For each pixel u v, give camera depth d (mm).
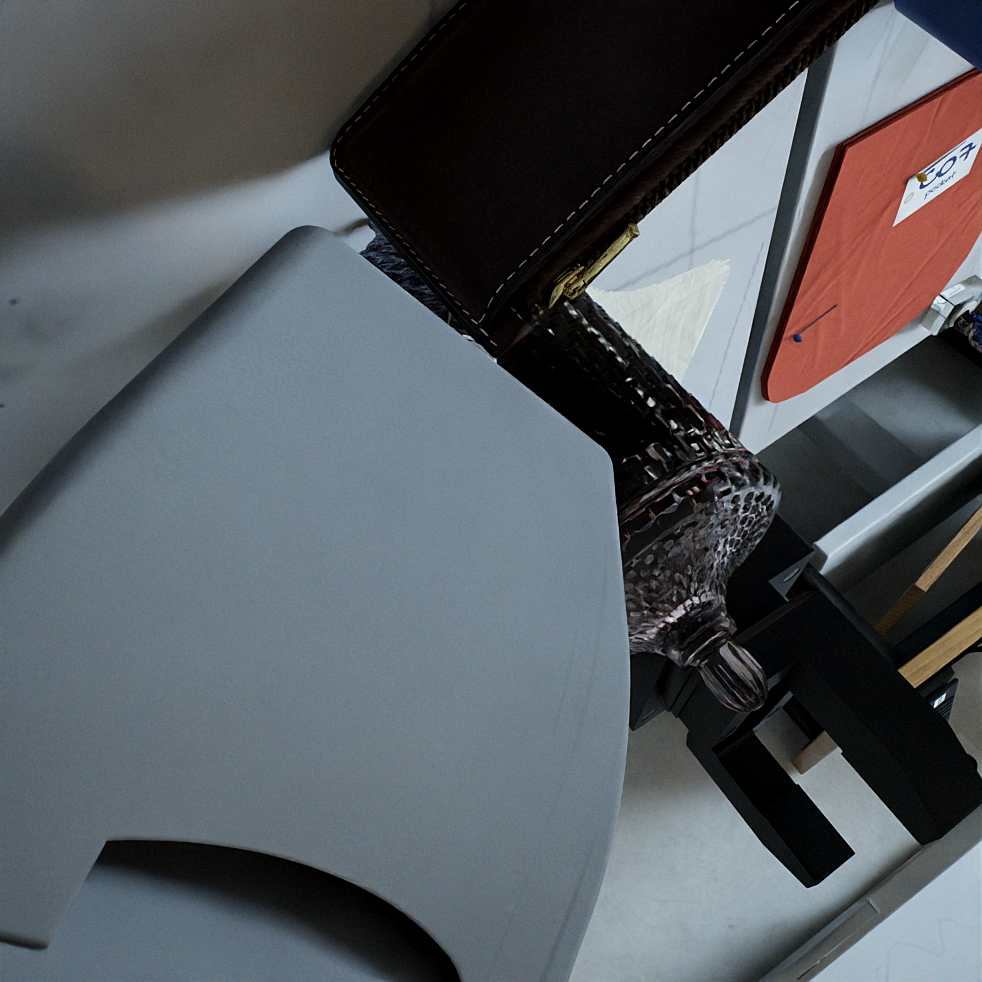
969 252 442
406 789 84
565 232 141
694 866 1399
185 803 72
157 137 159
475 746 89
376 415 92
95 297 176
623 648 108
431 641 88
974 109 327
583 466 117
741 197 288
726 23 138
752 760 378
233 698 74
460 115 159
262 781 75
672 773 1477
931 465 1166
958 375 1771
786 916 1342
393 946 90
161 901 75
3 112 141
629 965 1345
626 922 1375
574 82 149
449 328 108
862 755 266
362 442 89
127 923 71
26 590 65
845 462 1434
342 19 162
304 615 79
